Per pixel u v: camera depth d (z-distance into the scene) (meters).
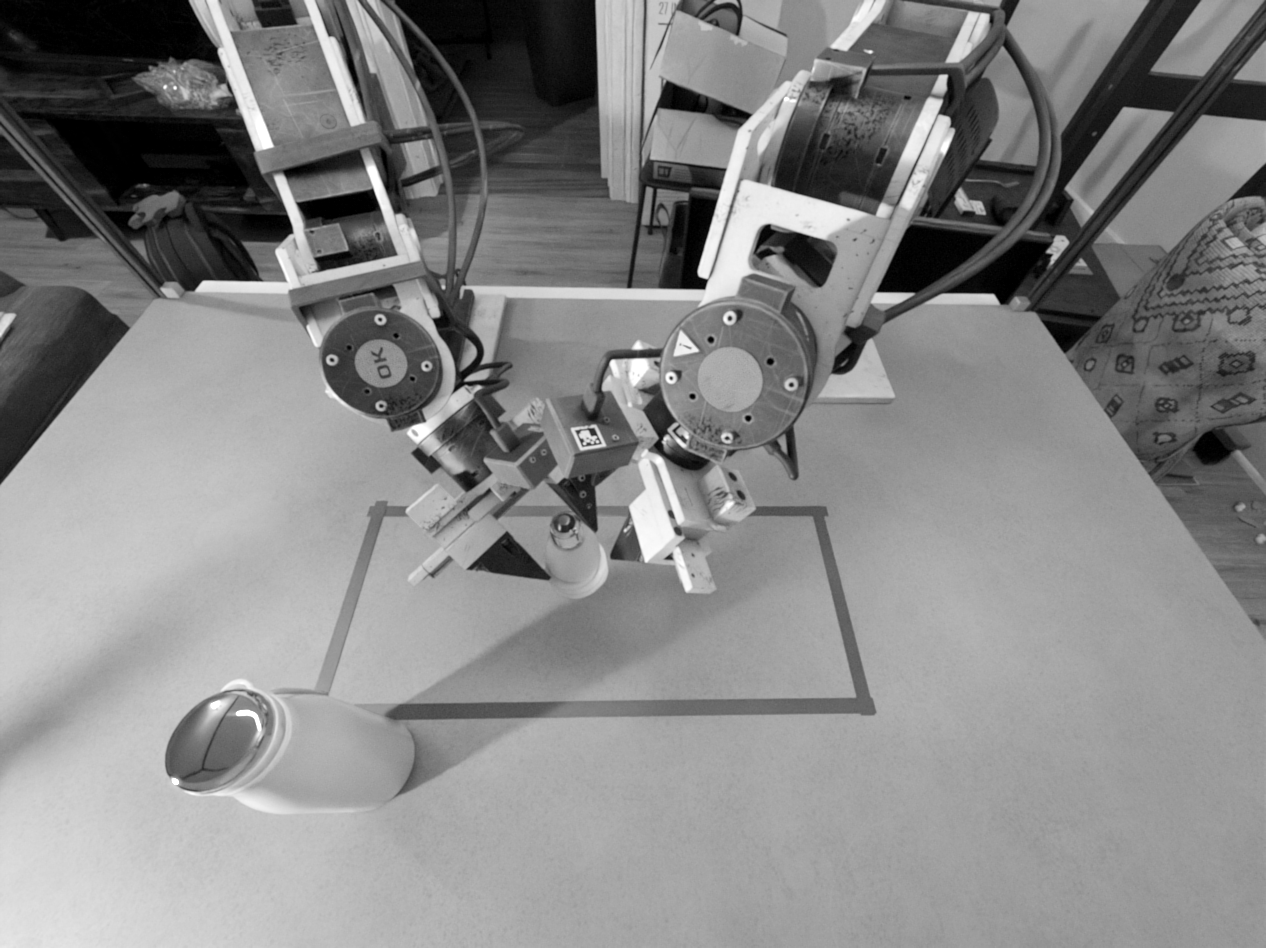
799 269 0.264
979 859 0.434
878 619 0.549
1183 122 0.618
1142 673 0.525
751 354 0.193
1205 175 1.717
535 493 0.625
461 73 3.091
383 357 0.279
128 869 0.414
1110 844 0.443
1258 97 1.048
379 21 0.348
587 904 0.409
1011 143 2.222
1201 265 0.957
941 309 0.851
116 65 1.872
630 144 2.155
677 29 1.277
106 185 1.881
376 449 0.655
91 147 1.829
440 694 0.493
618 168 2.254
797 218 0.211
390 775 0.413
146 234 1.475
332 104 0.345
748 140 0.205
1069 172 1.205
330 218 0.373
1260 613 1.320
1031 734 0.490
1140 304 1.071
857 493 0.639
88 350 1.319
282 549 0.573
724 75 1.318
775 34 1.382
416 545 0.581
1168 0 0.973
